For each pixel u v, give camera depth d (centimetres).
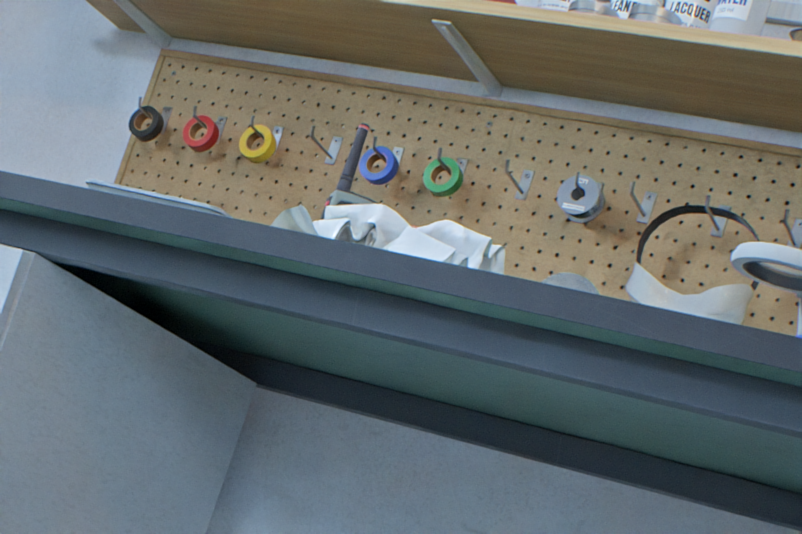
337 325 182.1
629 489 230.2
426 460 244.7
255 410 259.2
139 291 230.1
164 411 230.2
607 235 237.9
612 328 160.5
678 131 236.0
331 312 180.9
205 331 245.1
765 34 235.2
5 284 199.1
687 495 217.3
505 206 246.0
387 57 256.1
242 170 267.9
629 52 222.8
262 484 255.9
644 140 238.4
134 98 282.5
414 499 244.2
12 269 199.1
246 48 274.5
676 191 234.7
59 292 205.9
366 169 251.8
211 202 269.2
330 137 261.9
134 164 277.6
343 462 250.6
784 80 214.3
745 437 188.6
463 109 252.5
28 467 209.2
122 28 285.2
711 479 216.3
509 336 171.0
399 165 255.4
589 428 216.8
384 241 183.5
